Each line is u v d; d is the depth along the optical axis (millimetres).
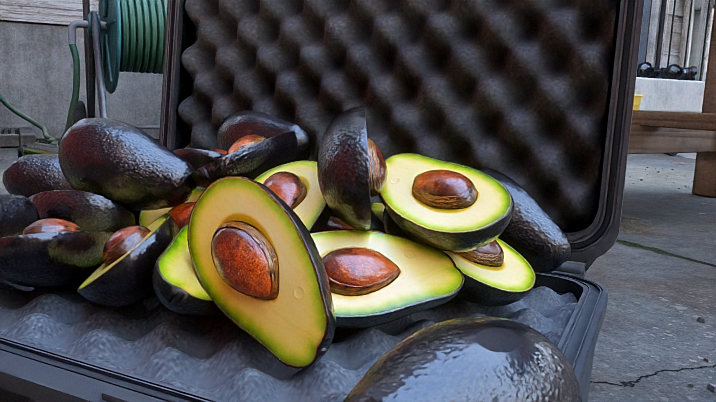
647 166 2265
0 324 380
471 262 395
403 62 550
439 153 547
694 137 1481
